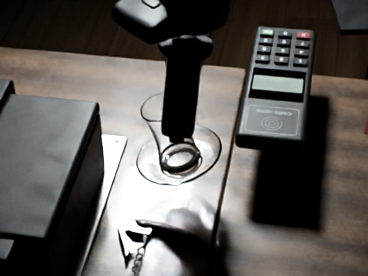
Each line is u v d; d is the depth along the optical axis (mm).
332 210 1082
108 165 1144
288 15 3051
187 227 1066
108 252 1038
